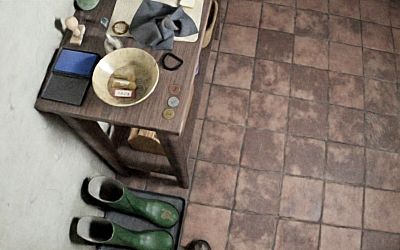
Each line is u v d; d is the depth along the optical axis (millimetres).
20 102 731
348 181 1506
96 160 1268
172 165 1144
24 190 798
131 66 820
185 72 818
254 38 1829
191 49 845
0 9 605
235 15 1895
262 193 1493
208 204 1479
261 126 1622
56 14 816
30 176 819
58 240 1026
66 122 979
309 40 1823
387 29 1859
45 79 817
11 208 749
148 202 1397
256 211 1462
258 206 1470
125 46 851
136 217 1452
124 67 819
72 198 1096
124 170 1419
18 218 784
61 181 1000
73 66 814
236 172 1534
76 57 824
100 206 1386
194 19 879
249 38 1829
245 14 1898
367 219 1434
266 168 1539
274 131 1615
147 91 779
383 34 1844
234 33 1843
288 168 1538
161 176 1530
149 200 1410
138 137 1209
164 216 1394
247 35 1837
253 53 1790
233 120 1636
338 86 1706
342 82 1715
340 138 1592
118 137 1491
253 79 1726
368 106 1658
